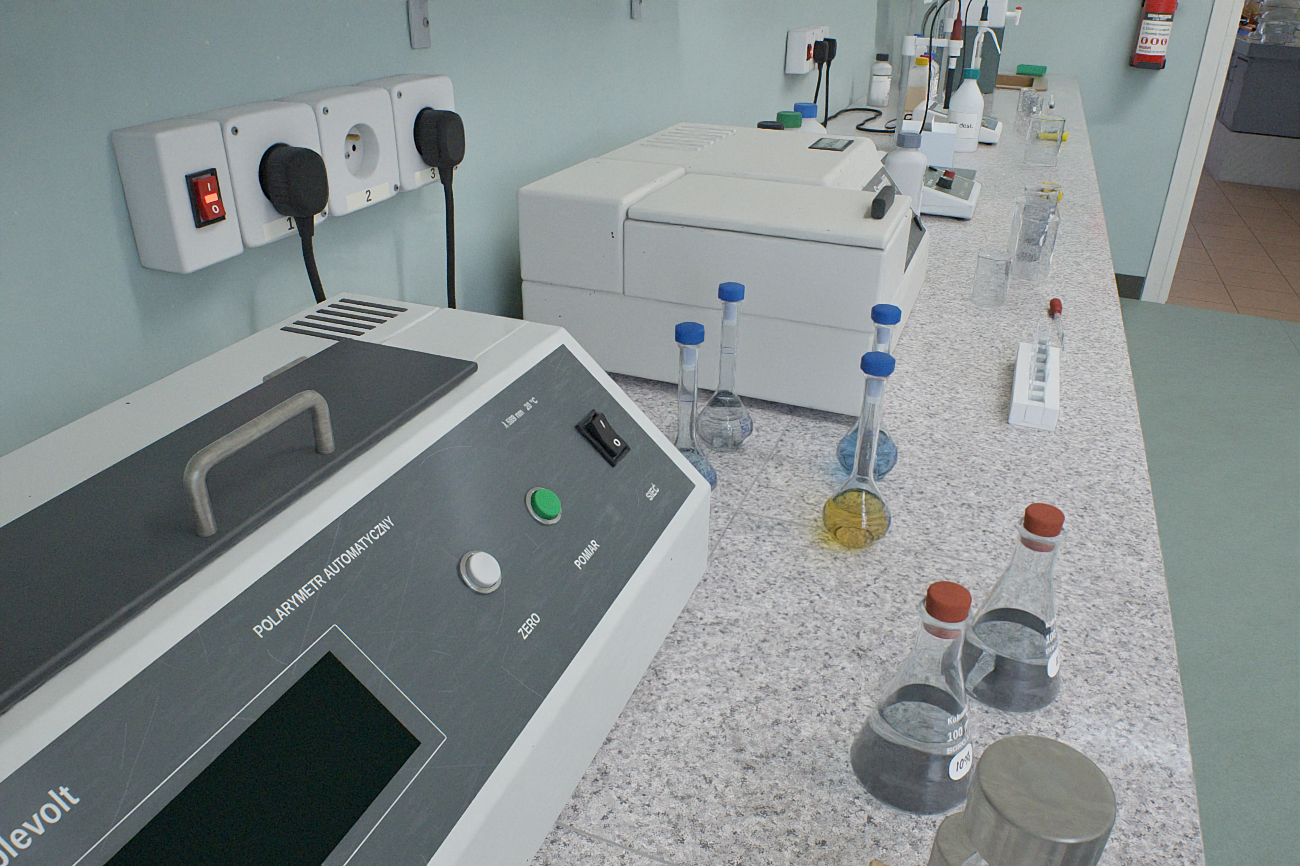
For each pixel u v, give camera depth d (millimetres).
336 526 373
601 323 851
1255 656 1784
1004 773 191
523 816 380
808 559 623
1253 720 1628
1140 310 3592
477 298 925
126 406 453
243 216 567
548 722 389
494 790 354
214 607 321
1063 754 196
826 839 424
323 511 373
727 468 732
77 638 287
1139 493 703
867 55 2696
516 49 901
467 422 456
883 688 513
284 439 408
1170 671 525
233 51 582
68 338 513
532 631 409
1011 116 2441
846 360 774
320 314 571
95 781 266
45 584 311
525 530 441
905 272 951
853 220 759
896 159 1327
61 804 257
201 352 608
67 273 505
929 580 603
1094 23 3342
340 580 360
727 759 467
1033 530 467
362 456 411
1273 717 1634
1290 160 5682
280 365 500
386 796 324
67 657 282
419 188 799
